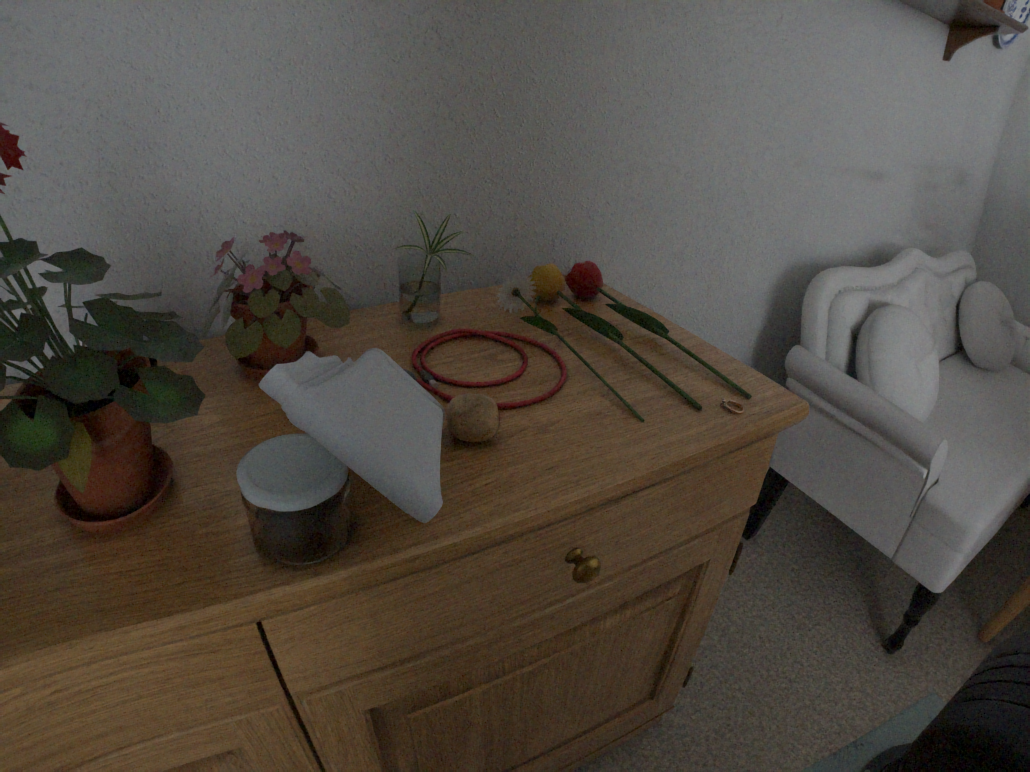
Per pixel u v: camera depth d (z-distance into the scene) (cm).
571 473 55.7
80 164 58.2
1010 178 186.2
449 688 61.2
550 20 81.9
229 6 59.4
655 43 92.6
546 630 63.8
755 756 97.5
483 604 55.9
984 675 25.1
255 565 42.8
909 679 109.7
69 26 51.3
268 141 70.5
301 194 76.1
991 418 125.8
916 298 139.2
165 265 70.0
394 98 76.5
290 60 66.9
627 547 64.2
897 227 161.8
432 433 47.9
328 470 43.3
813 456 128.9
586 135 94.5
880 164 143.1
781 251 134.1
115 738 40.0
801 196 129.8
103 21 52.7
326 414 35.6
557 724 78.1
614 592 67.4
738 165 114.9
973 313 147.3
